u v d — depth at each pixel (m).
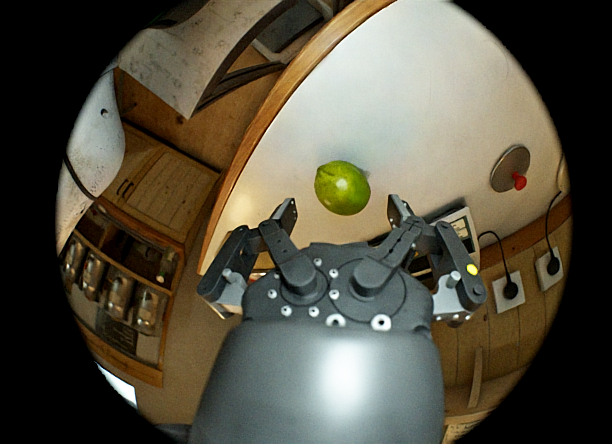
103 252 0.604
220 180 1.395
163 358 0.741
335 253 0.080
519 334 0.126
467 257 0.060
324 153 0.177
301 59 0.096
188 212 0.977
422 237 0.089
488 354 0.175
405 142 0.150
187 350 0.936
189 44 0.101
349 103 0.127
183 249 0.863
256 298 0.063
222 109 0.866
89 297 0.342
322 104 0.131
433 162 0.162
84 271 0.368
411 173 0.182
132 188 0.701
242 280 0.081
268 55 0.521
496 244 0.286
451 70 0.074
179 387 0.674
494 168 0.134
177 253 0.938
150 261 1.027
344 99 0.124
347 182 0.150
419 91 0.103
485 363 0.167
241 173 0.209
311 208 0.259
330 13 0.332
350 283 0.063
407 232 0.076
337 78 0.109
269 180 0.217
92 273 0.436
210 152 1.164
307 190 0.228
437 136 0.135
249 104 0.854
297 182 0.217
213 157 1.208
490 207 0.199
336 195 0.154
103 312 0.486
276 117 0.144
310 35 0.434
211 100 0.242
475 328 0.248
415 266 0.282
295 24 0.343
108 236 0.661
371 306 0.054
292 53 0.512
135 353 0.562
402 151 0.160
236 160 0.190
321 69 0.103
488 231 0.254
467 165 0.151
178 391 0.640
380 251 0.069
